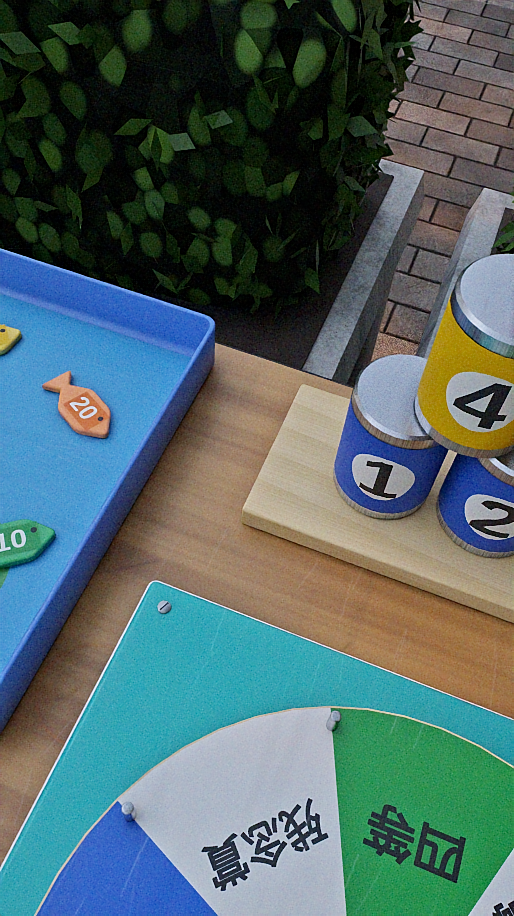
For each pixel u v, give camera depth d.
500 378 0.371
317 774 0.378
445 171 1.963
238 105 0.713
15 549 0.482
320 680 0.431
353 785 0.376
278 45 0.664
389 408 0.442
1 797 0.410
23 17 0.713
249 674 0.430
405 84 2.196
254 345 0.936
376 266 1.039
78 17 0.703
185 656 0.434
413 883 0.353
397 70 0.877
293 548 0.508
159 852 0.354
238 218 0.820
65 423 0.550
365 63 0.799
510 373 0.367
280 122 0.713
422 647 0.474
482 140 2.057
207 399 0.577
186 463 0.542
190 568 0.495
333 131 0.729
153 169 0.808
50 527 0.501
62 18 0.707
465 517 0.471
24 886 0.364
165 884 0.347
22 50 0.723
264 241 0.850
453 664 0.469
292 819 0.365
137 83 0.738
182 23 0.681
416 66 2.257
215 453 0.548
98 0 0.689
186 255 0.867
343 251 1.048
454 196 1.905
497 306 0.365
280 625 0.476
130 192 0.845
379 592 0.493
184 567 0.495
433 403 0.413
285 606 0.484
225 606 0.481
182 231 0.868
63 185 0.869
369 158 0.886
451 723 0.422
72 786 0.391
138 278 0.961
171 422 0.533
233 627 0.446
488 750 0.414
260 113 0.710
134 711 0.415
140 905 0.341
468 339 0.367
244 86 0.698
